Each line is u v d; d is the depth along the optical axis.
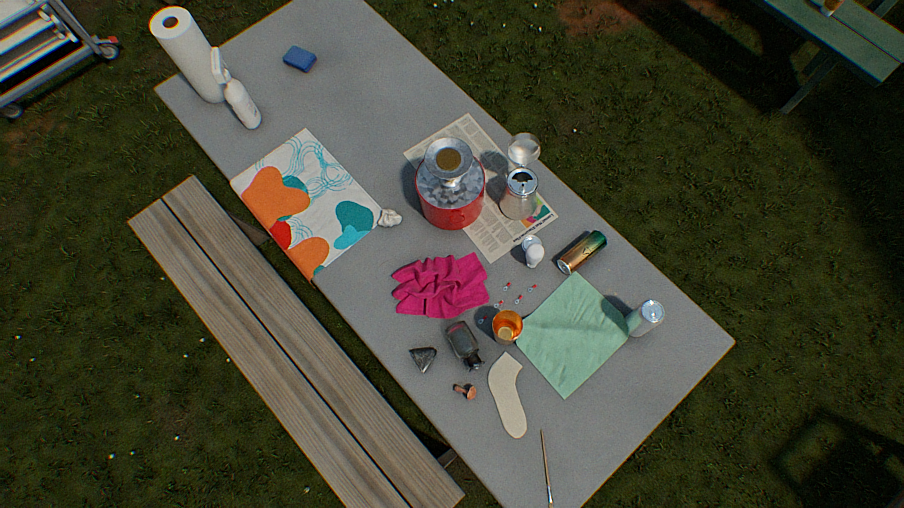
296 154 1.584
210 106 1.649
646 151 2.435
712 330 1.388
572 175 2.393
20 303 2.198
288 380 1.636
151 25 1.406
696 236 2.284
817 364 2.087
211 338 2.141
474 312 1.410
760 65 2.605
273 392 1.624
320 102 1.651
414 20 2.719
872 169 2.395
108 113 2.531
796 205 2.333
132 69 2.622
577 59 2.621
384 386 2.069
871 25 2.095
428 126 1.617
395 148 1.590
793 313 2.161
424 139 1.601
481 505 1.918
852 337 2.124
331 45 1.730
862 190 2.358
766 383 2.052
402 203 1.525
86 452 1.989
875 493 1.920
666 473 1.951
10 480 1.955
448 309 1.409
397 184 1.547
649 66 2.606
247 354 1.665
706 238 2.281
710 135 2.438
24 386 2.077
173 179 2.400
